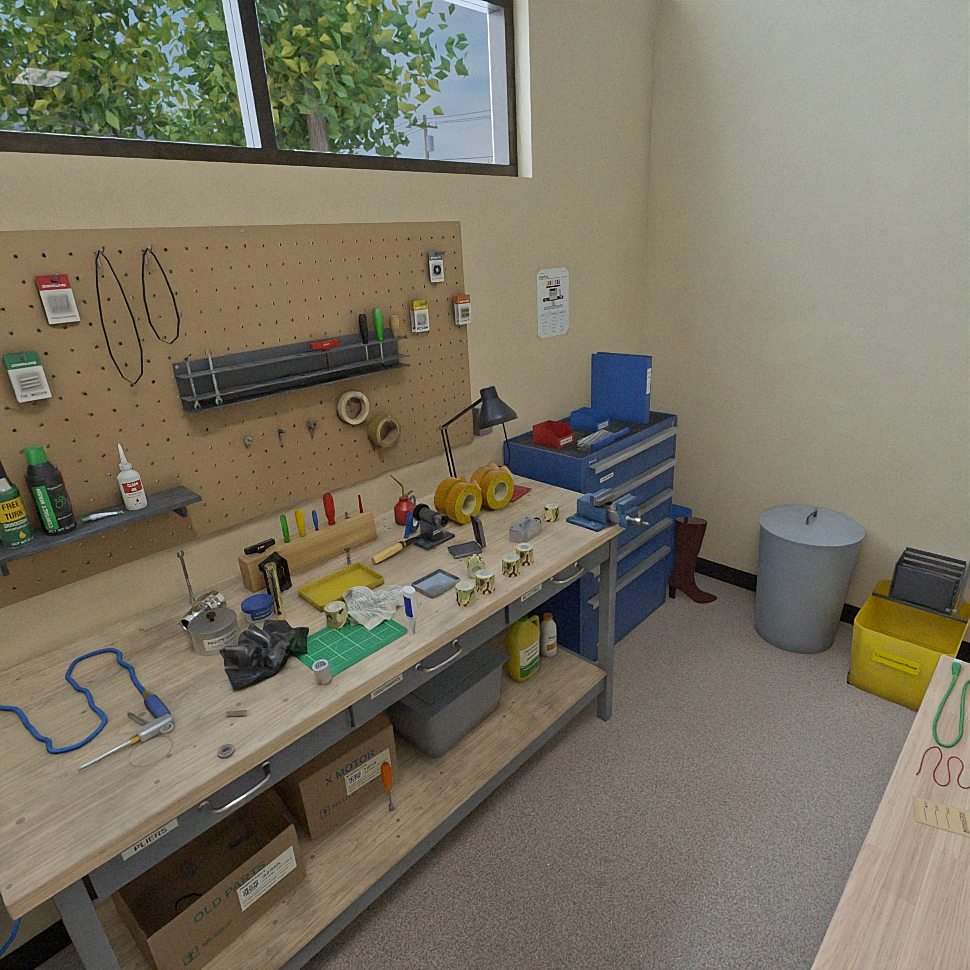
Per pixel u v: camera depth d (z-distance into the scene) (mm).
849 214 2430
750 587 3220
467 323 2294
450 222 2102
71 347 1395
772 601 2726
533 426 2518
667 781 2133
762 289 2739
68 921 1039
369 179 1868
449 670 2038
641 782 2134
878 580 2771
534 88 2274
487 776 1888
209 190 1550
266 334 1719
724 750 2247
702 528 3001
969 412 2356
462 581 1613
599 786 2127
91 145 1412
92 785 1107
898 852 915
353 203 1847
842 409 2661
